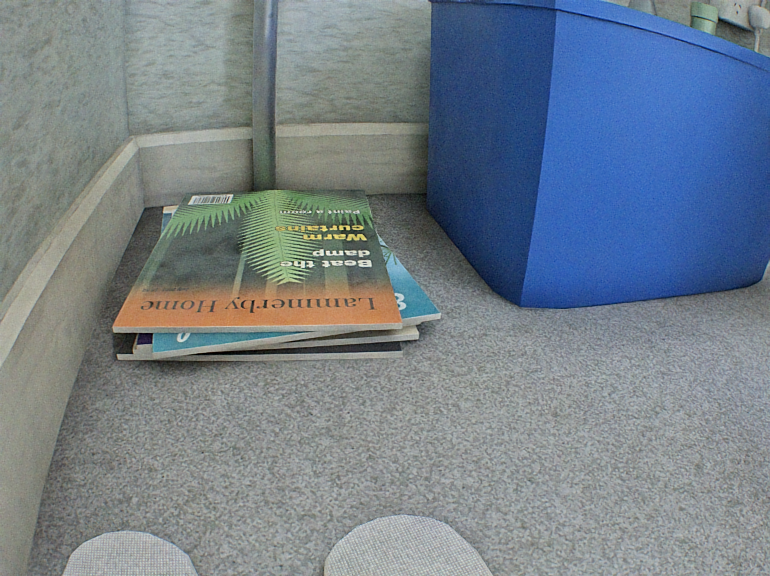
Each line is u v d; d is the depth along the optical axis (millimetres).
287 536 241
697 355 395
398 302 408
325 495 267
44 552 202
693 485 271
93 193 406
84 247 369
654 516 253
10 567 173
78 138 385
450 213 551
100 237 415
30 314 257
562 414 332
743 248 476
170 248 457
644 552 231
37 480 232
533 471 288
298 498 264
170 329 351
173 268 424
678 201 419
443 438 311
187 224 505
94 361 345
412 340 400
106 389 321
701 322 442
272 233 494
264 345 368
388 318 378
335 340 378
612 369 377
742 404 336
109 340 370
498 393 350
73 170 376
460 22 451
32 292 267
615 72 344
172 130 585
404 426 319
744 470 277
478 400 343
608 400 345
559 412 334
